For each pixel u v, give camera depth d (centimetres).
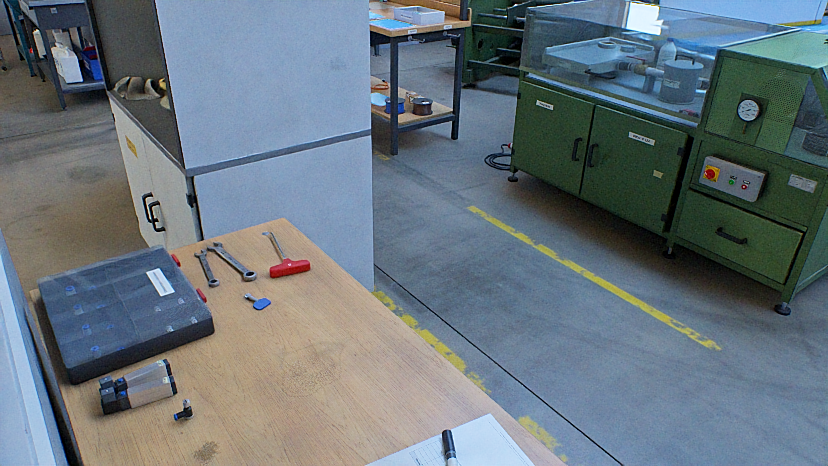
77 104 525.2
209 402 107.4
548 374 239.3
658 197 310.1
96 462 95.8
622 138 317.8
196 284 139.3
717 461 203.7
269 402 107.6
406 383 112.4
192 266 145.9
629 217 328.3
